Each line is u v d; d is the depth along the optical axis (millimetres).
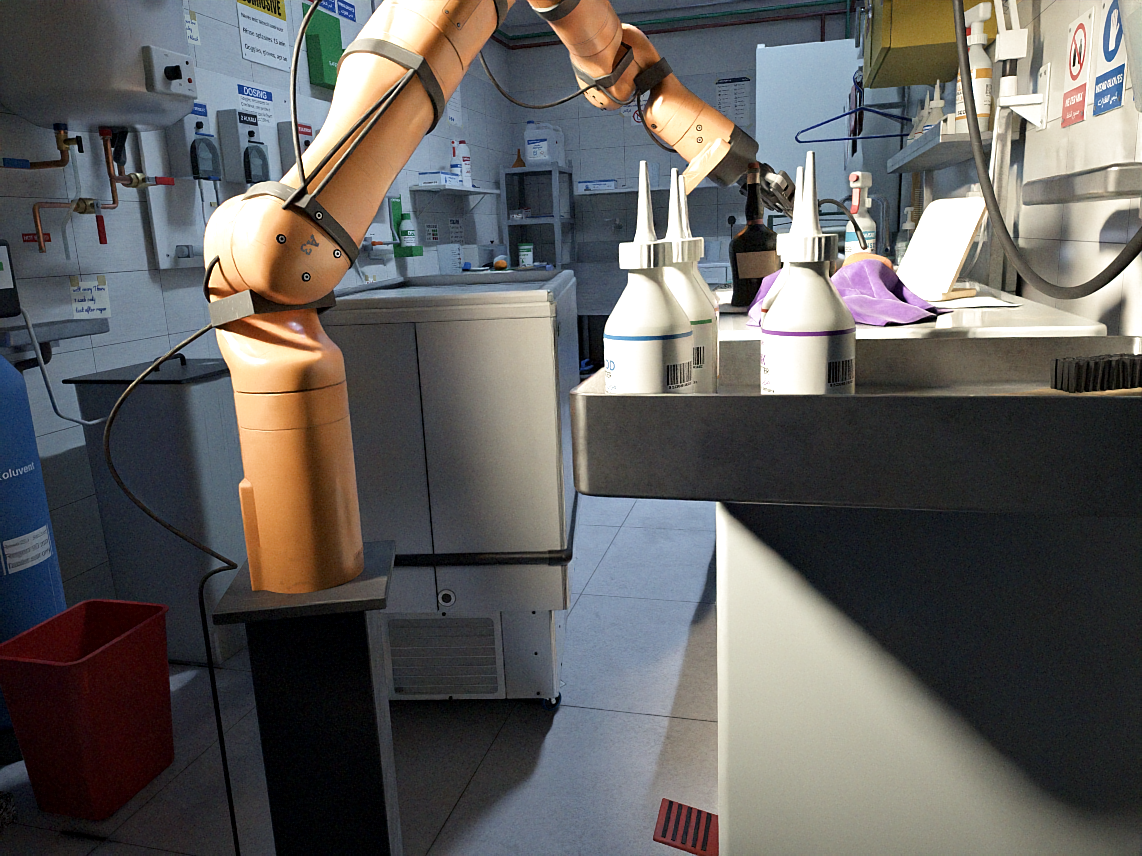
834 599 729
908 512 697
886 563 711
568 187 5682
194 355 2737
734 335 782
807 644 744
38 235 1971
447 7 723
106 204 2160
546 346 1637
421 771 1707
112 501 2150
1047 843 726
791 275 535
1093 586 671
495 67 5388
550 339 1633
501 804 1597
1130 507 465
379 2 3900
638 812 1557
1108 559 664
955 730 726
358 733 741
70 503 2277
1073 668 689
